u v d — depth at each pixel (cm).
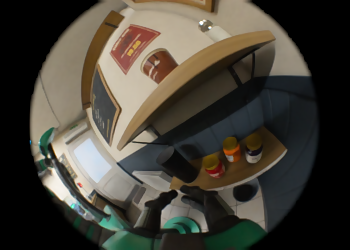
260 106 16.0
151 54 9.1
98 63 25.9
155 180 58.5
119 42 15.7
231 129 25.8
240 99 19.4
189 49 16.5
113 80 31.0
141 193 114.0
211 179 21.8
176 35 13.6
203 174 26.7
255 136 13.0
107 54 20.9
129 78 28.1
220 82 19.6
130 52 20.3
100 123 64.4
